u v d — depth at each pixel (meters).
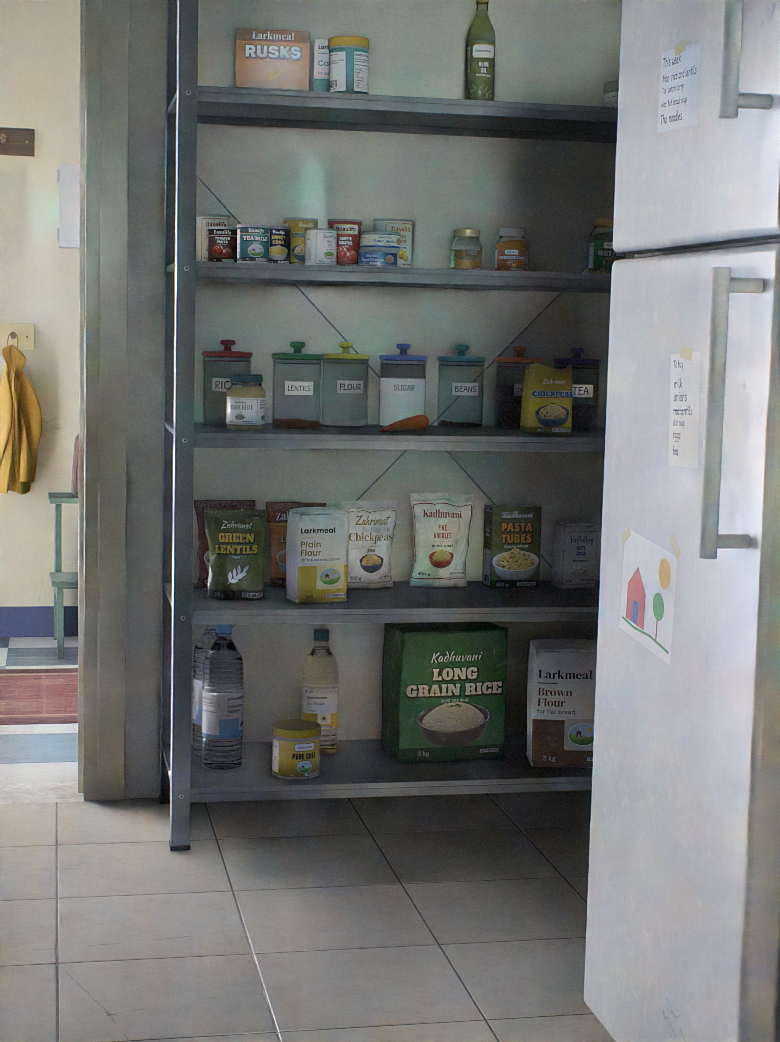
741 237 2.040
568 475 3.963
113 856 3.428
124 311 3.705
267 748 3.811
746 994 2.025
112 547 3.761
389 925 3.070
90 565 3.765
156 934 2.996
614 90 3.634
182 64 3.292
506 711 4.001
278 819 3.713
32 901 3.151
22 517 5.742
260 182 3.743
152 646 3.817
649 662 2.335
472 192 3.839
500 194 3.852
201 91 3.310
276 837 3.592
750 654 1.997
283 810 3.783
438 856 3.480
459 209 3.838
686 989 2.197
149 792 3.855
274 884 3.280
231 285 3.757
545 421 3.594
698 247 2.262
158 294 3.728
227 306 3.761
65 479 5.756
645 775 2.350
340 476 3.856
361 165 3.783
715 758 2.102
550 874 3.382
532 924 3.093
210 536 3.551
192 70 3.297
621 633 2.450
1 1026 2.590
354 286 3.811
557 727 3.689
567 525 3.820
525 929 3.067
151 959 2.878
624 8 2.440
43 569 5.777
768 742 1.990
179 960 2.877
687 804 2.195
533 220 3.875
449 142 3.815
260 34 3.411
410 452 3.882
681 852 2.215
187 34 3.287
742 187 2.021
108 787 3.822
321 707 3.755
